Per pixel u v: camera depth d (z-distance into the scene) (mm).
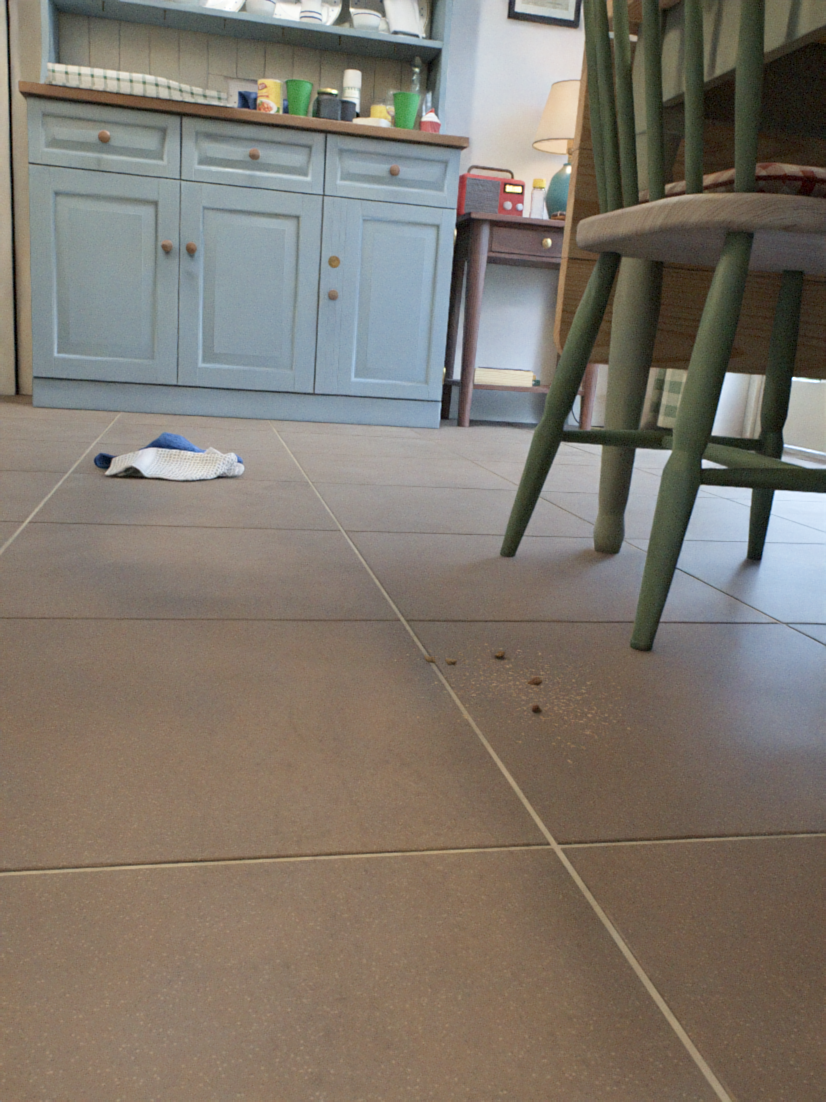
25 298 3200
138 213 2794
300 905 495
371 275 2973
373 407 3079
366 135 2858
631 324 1322
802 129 1339
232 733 695
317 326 2987
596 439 1301
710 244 1057
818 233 920
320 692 786
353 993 432
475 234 3114
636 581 1248
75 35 3036
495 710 775
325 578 1148
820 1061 413
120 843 540
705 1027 428
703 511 1855
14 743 654
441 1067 393
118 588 1042
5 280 3121
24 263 3175
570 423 3689
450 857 551
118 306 2841
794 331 1303
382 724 731
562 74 3392
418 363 3069
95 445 2148
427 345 3067
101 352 2866
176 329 2889
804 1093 394
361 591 1102
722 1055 412
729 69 1076
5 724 683
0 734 666
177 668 816
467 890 519
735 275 935
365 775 644
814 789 675
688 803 639
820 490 992
